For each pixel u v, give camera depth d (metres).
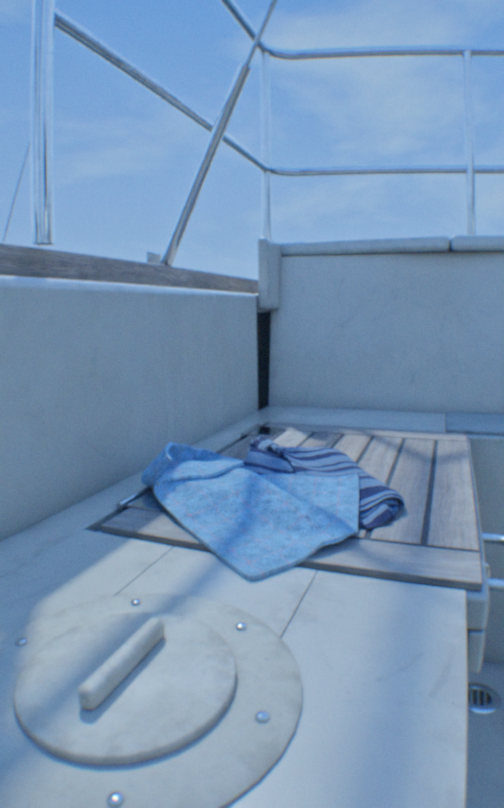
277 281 1.040
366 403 1.021
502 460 0.785
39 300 0.460
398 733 0.216
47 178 0.533
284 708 0.231
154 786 0.185
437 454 0.675
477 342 0.959
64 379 0.498
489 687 0.767
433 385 0.985
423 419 0.908
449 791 0.182
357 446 0.726
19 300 0.437
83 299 0.519
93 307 0.535
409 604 0.325
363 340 1.018
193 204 0.798
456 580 0.351
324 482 0.516
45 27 0.506
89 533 0.444
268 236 1.234
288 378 1.062
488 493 0.800
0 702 0.228
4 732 0.208
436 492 0.531
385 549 0.403
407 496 0.522
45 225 0.538
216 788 0.185
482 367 0.959
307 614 0.318
